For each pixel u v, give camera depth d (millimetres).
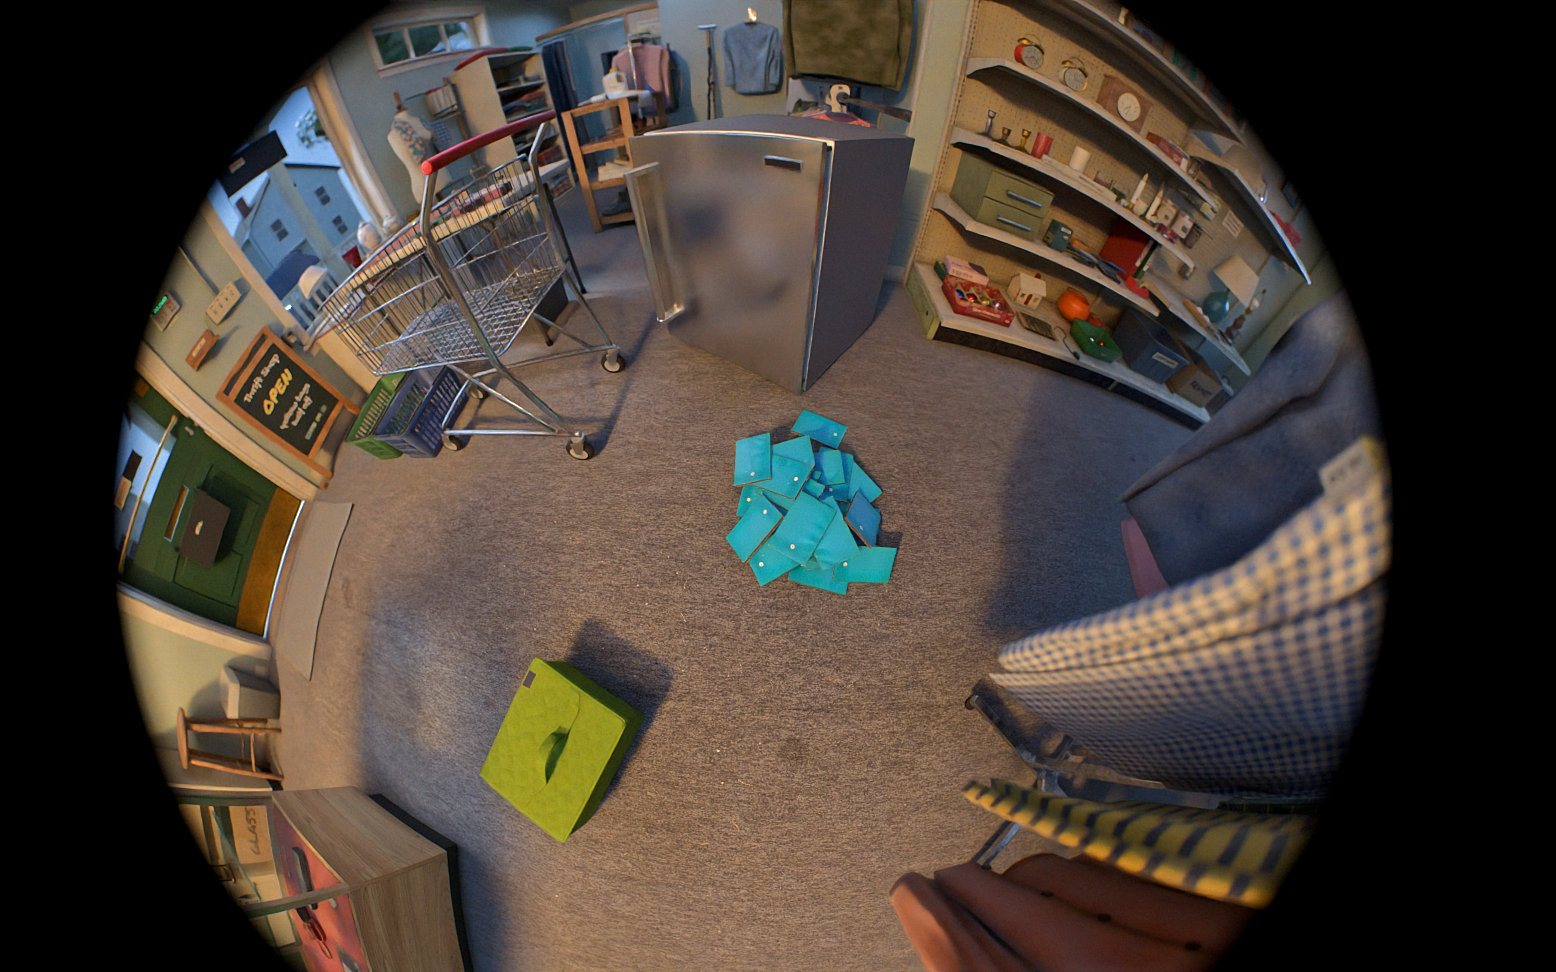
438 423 1148
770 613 933
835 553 892
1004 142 589
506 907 543
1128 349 1165
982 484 1081
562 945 508
